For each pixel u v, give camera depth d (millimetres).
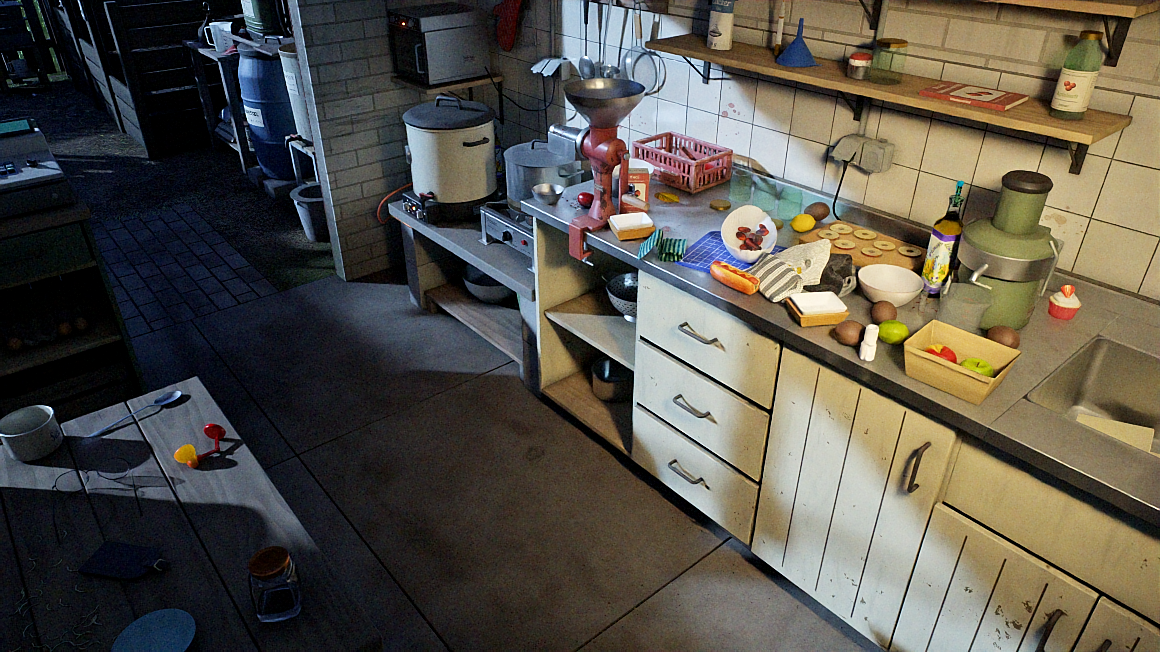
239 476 1528
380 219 3674
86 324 2721
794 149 2525
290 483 2672
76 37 6518
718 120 2738
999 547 1617
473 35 3491
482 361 3327
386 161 3854
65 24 6804
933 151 2168
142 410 1716
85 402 2818
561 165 2833
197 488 1499
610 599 2242
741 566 2345
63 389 2751
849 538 1942
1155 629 1429
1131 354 1780
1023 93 1940
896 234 2303
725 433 2180
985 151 2058
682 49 2454
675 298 2157
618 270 2983
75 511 1447
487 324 3400
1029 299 1790
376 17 3539
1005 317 1801
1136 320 1880
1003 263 1733
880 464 1789
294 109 4455
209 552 1359
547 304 2804
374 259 4028
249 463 1562
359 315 3674
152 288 3922
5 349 2645
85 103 7038
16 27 7144
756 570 2332
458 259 3731
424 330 3552
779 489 2083
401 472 2718
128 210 4822
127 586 1295
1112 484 1383
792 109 2482
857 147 2273
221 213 4775
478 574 2324
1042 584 1568
